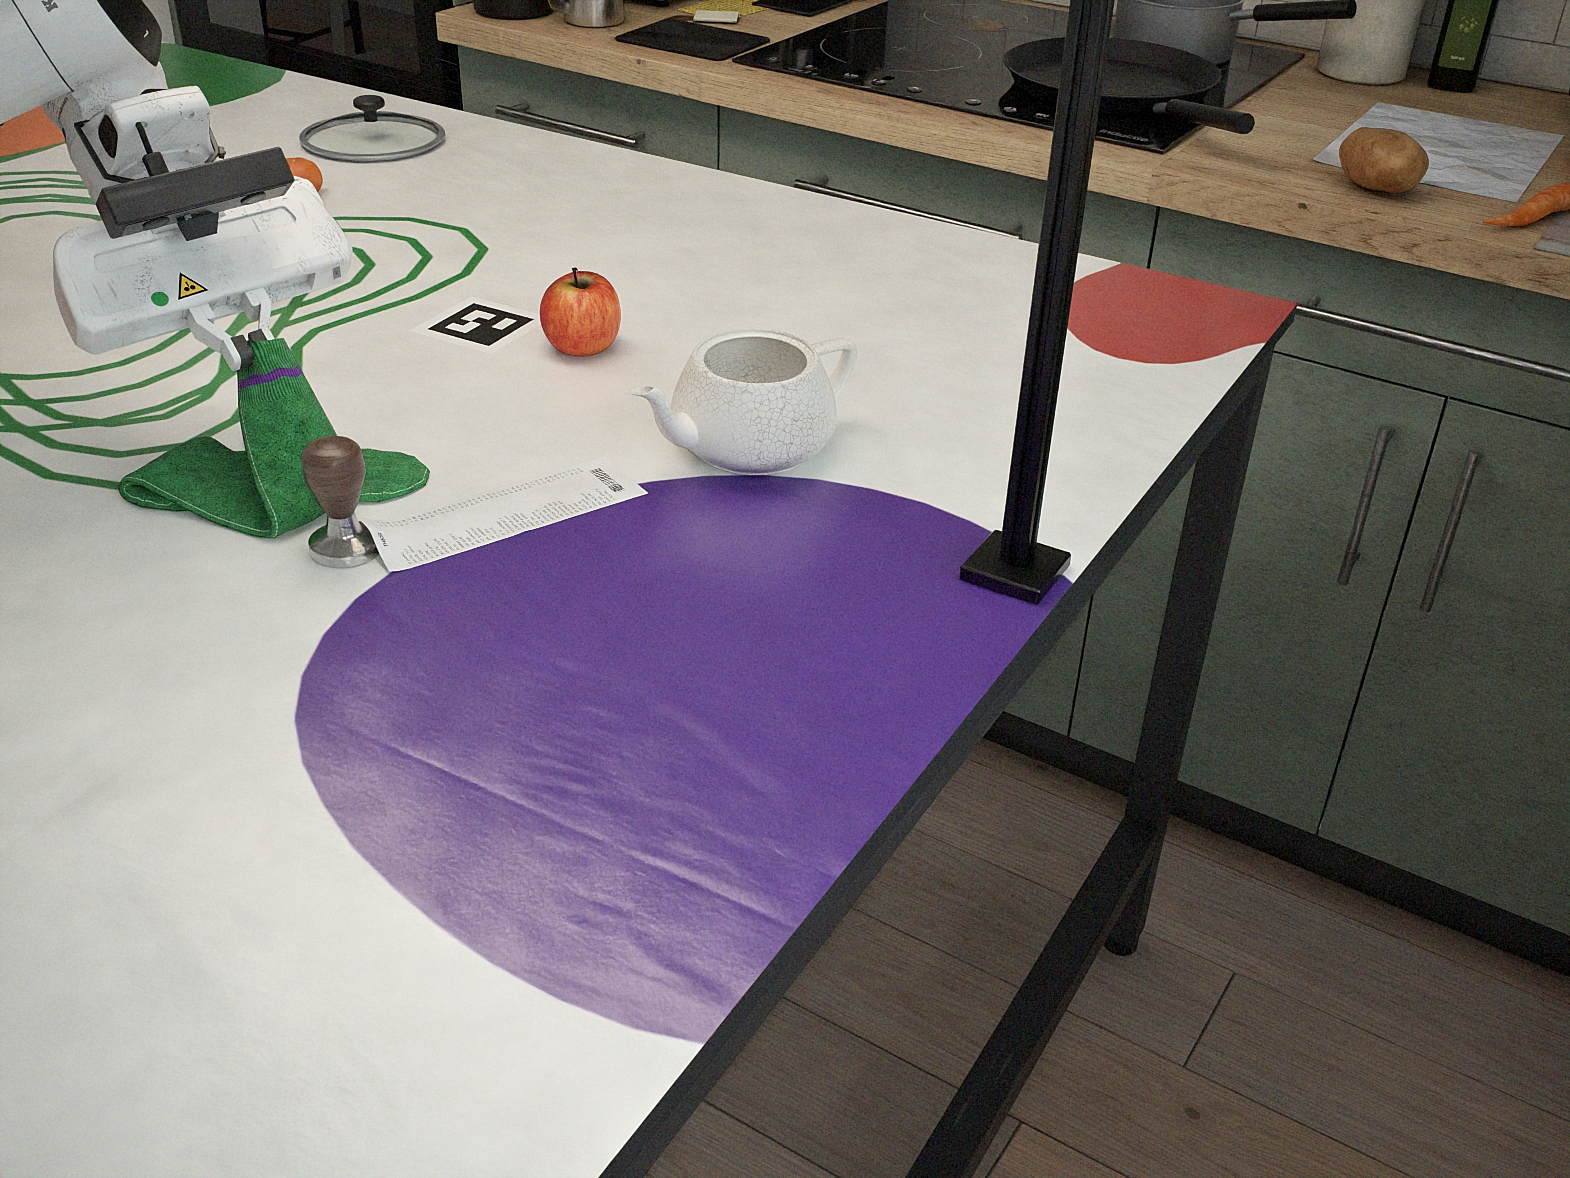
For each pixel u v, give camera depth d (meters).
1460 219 1.589
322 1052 0.734
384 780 0.895
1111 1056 1.843
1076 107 0.912
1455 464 1.696
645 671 0.989
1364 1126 1.773
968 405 1.313
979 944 1.984
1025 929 2.009
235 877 0.827
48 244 1.537
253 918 0.803
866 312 1.467
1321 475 1.787
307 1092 0.715
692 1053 0.741
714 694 0.972
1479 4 1.913
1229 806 2.136
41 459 1.187
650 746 0.928
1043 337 0.994
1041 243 0.959
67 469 1.176
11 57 1.009
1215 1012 1.905
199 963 0.777
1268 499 1.837
